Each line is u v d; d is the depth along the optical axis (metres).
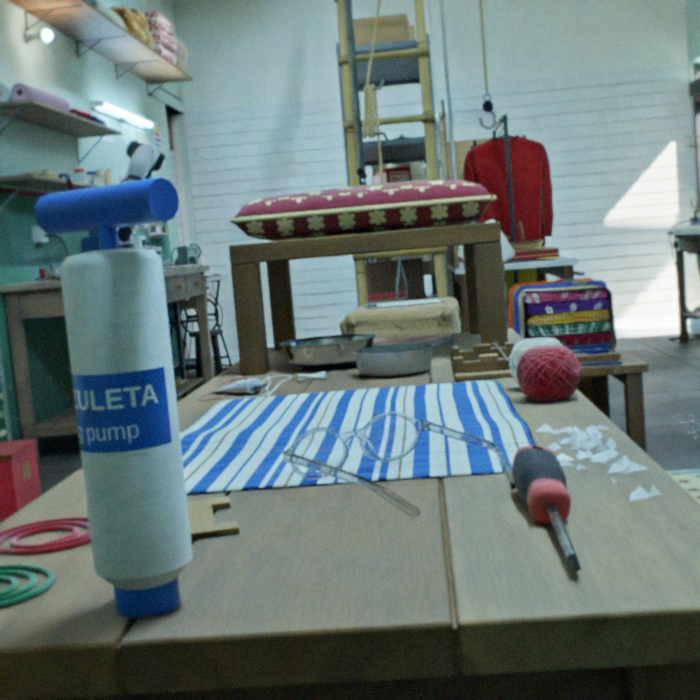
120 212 0.511
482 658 0.493
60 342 5.566
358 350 1.457
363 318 3.125
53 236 5.586
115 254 0.512
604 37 8.817
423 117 4.414
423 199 1.531
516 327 3.815
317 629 0.498
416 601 0.524
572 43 8.839
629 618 0.486
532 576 0.547
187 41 9.040
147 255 0.523
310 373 1.524
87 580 0.607
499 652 0.492
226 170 9.143
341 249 1.538
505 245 3.082
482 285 1.531
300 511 0.725
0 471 3.464
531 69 8.884
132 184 0.509
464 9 8.864
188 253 7.644
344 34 4.493
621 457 0.806
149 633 0.511
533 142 5.746
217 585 0.577
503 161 5.775
